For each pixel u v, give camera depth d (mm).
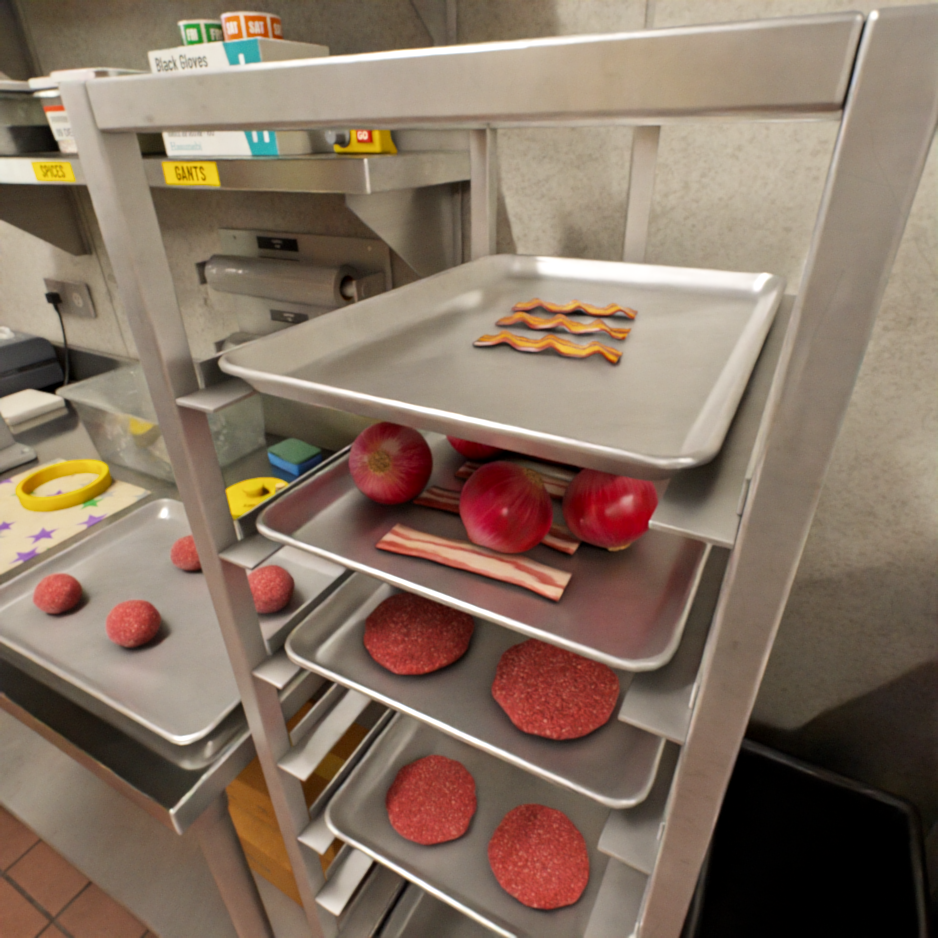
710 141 717
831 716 985
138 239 363
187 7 978
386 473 492
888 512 805
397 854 652
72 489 1124
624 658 342
